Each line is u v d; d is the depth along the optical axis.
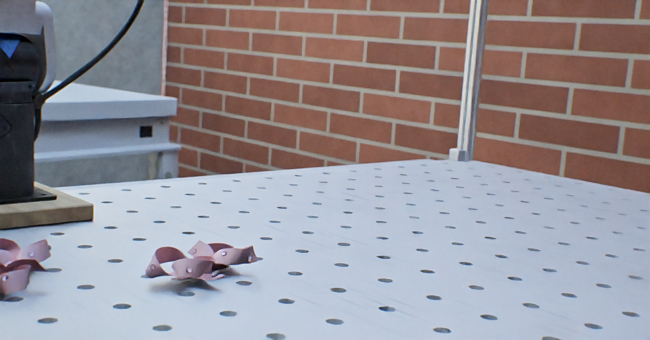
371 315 0.593
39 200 0.806
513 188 1.154
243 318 0.570
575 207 1.048
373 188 1.082
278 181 1.086
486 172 1.280
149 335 0.529
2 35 0.786
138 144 1.929
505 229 0.897
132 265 0.675
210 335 0.535
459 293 0.659
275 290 0.634
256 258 0.669
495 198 1.071
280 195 0.996
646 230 0.942
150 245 0.738
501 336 0.570
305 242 0.783
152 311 0.572
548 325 0.600
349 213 0.933
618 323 0.616
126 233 0.774
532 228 0.911
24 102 0.799
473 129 1.388
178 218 0.845
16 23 0.781
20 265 0.604
